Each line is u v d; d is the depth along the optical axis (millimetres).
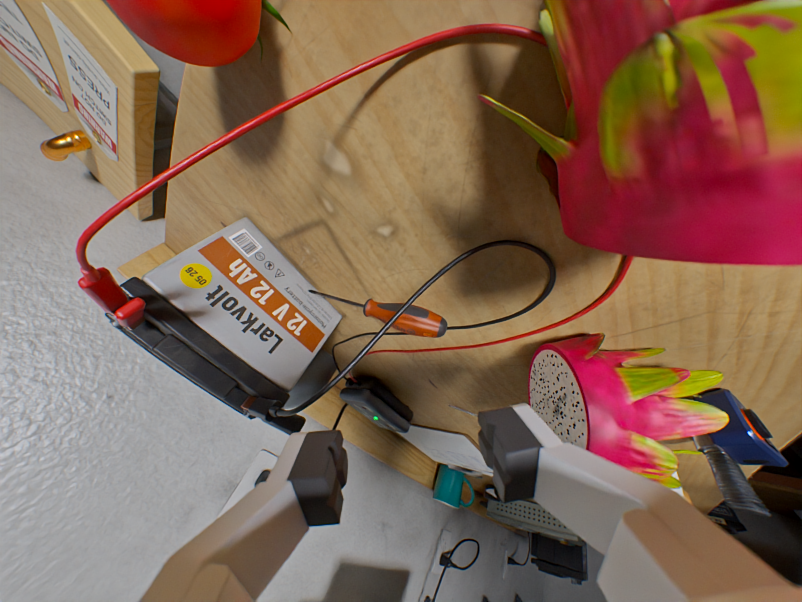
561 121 85
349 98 108
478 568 720
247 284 186
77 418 216
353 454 493
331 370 353
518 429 53
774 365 105
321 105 115
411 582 499
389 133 113
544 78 78
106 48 129
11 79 195
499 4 68
